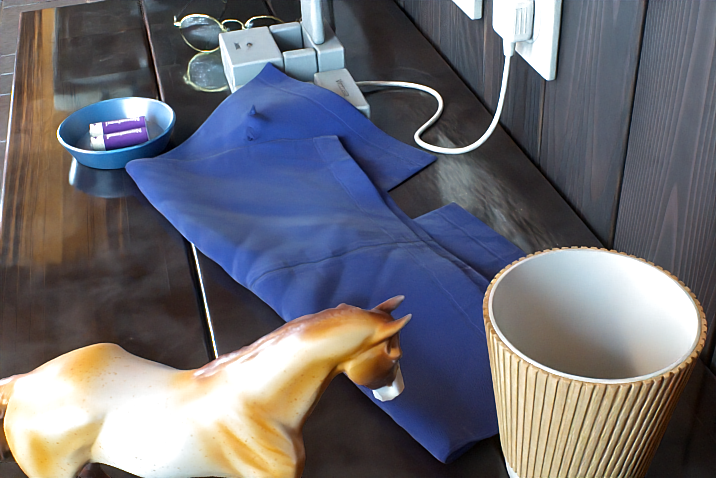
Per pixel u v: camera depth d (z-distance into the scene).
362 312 0.372
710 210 0.529
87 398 0.379
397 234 0.666
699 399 0.529
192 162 0.767
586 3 0.625
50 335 0.606
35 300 0.637
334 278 0.614
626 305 0.473
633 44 0.575
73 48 1.002
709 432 0.509
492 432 0.509
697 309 0.426
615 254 0.464
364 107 0.796
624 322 0.478
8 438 0.398
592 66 0.634
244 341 0.591
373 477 0.495
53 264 0.672
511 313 0.470
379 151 0.777
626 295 0.471
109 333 0.604
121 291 0.641
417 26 1.022
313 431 0.524
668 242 0.582
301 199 0.716
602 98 0.629
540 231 0.675
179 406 0.381
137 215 0.720
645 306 0.465
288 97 0.802
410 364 0.552
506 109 0.806
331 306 0.588
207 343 0.594
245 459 0.383
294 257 0.633
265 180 0.745
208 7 1.083
